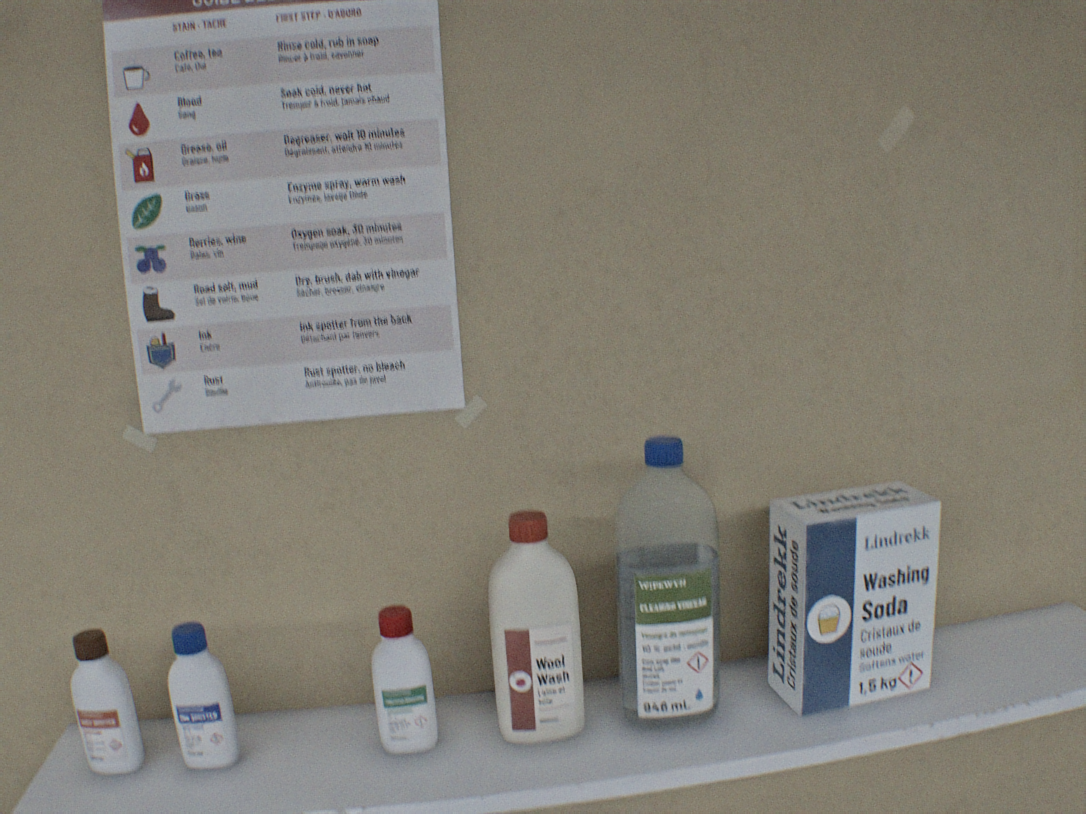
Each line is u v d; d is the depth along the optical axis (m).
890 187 0.862
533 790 0.727
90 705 0.739
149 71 0.756
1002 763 1.007
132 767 0.757
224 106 0.770
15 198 0.759
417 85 0.789
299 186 0.791
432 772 0.759
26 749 0.848
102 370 0.796
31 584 0.821
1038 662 0.851
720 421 0.881
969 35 0.845
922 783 0.994
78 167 0.762
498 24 0.789
